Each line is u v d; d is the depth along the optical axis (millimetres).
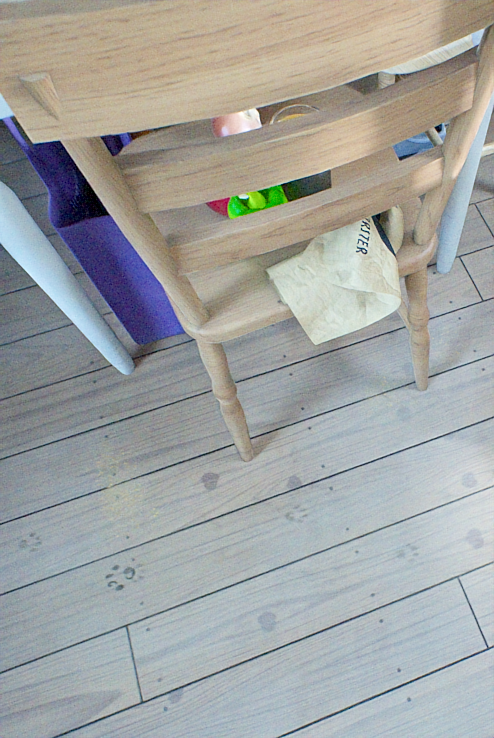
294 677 998
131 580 1060
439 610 1043
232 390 928
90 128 398
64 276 927
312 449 1163
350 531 1098
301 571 1068
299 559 1077
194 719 971
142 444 1165
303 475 1142
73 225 930
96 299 1301
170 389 1214
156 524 1101
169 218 821
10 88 363
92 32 342
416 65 974
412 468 1149
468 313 1293
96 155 429
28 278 1323
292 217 609
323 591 1055
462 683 995
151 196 495
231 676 998
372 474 1143
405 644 1020
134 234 527
